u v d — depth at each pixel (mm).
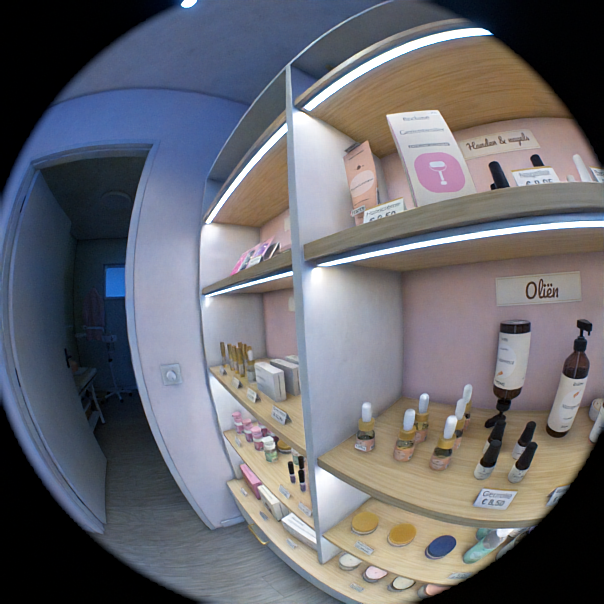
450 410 300
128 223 2096
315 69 275
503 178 115
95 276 2149
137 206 577
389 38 89
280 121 293
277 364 529
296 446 286
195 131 704
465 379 304
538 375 178
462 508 85
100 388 2010
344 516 292
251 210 701
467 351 307
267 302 862
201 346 755
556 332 156
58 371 554
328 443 264
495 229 100
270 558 406
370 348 333
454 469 154
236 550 429
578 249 92
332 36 163
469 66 77
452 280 331
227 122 811
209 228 749
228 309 794
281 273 308
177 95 583
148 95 464
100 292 2219
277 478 464
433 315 365
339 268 292
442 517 90
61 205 907
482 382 275
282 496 386
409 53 105
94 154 401
